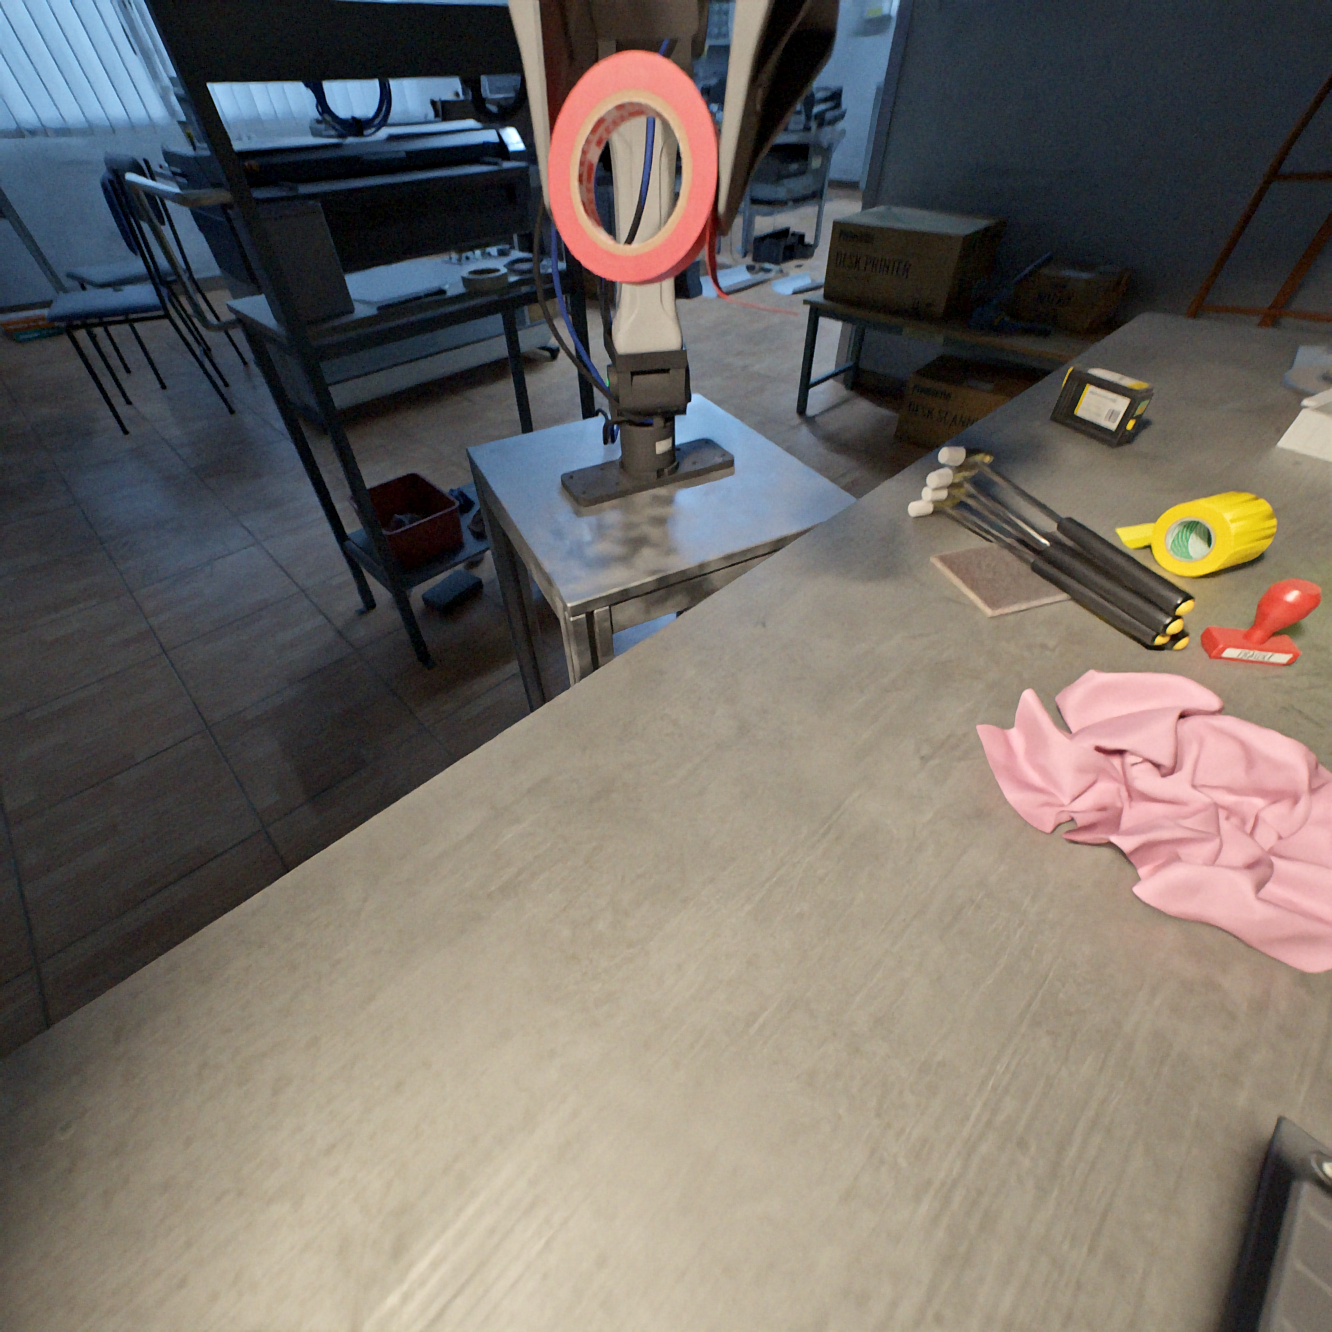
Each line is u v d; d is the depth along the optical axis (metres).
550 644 1.741
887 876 0.328
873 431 2.642
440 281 1.378
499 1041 0.278
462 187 2.701
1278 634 0.429
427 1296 0.223
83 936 1.191
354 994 0.295
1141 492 0.596
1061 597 0.479
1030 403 0.751
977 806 0.357
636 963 0.301
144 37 3.928
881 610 0.483
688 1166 0.245
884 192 2.499
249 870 1.276
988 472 0.528
